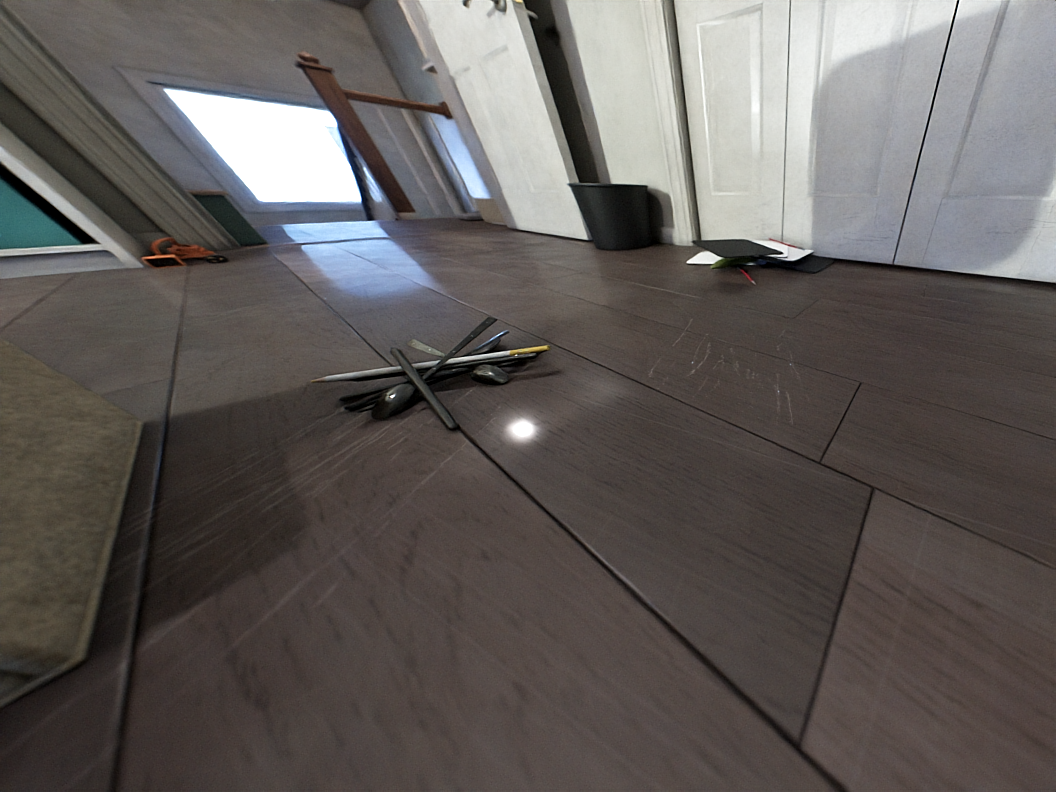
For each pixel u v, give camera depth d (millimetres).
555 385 322
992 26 567
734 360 376
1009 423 277
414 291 612
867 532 186
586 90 1086
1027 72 573
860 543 180
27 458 170
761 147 900
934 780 107
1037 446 252
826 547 178
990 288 687
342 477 216
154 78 2320
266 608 149
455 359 323
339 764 109
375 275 721
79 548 158
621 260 918
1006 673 131
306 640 138
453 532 183
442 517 191
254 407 284
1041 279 709
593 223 1016
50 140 768
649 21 843
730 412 286
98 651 134
